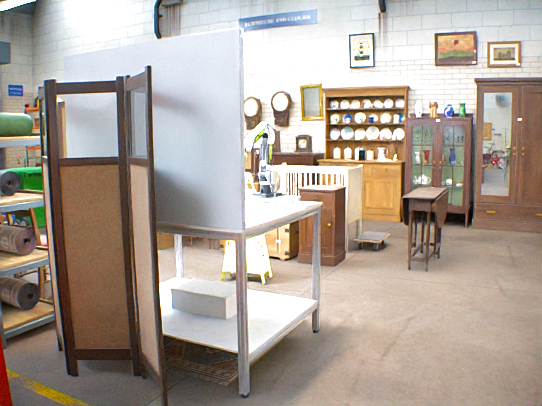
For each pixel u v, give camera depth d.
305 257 4.994
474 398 2.317
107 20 9.879
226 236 2.339
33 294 3.313
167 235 5.717
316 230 3.139
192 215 2.385
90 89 2.395
